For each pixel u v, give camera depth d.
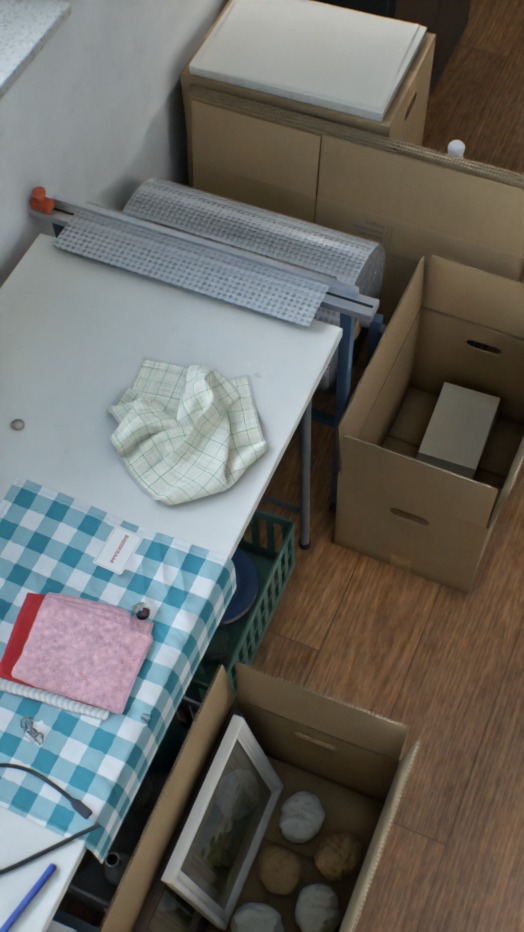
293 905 2.072
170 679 1.542
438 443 2.468
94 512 1.678
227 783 1.918
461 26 3.215
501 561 2.436
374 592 2.407
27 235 2.026
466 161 2.191
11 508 1.687
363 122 2.242
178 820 1.823
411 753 1.758
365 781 2.081
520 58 3.303
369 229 2.377
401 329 2.284
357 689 2.294
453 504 2.095
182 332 1.855
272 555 2.434
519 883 2.085
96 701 1.502
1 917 1.380
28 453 1.739
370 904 2.074
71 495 1.696
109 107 2.155
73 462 1.727
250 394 1.782
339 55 2.313
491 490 1.989
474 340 2.421
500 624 2.359
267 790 2.126
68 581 1.619
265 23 2.375
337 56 2.311
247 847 2.090
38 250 1.962
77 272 1.932
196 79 2.320
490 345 2.411
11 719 1.512
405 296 2.221
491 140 3.123
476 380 2.539
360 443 2.049
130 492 1.696
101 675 1.520
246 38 2.351
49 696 1.519
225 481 1.677
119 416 1.744
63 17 1.815
